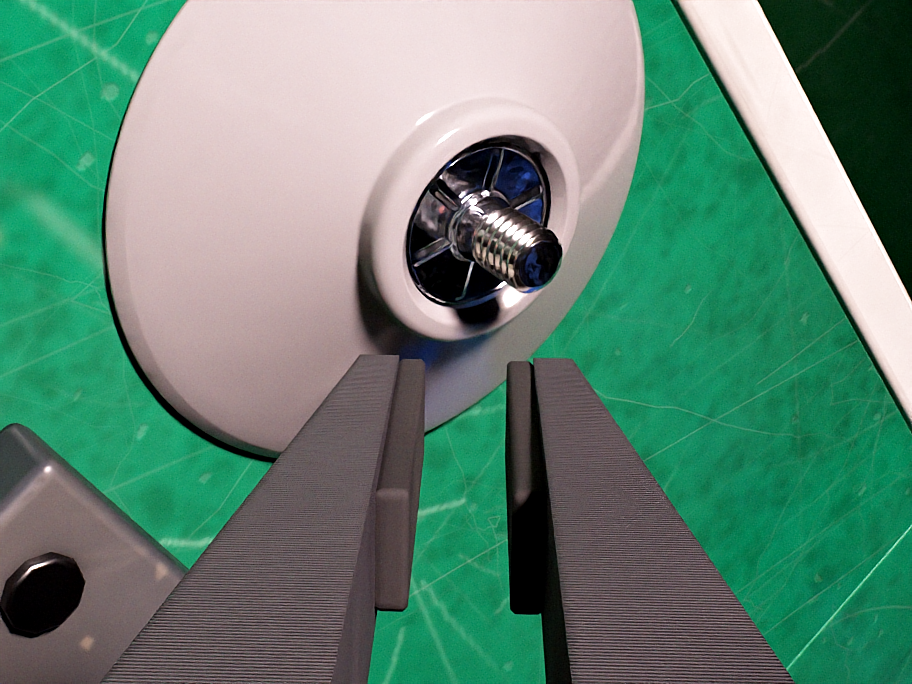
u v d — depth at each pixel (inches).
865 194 63.43
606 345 10.78
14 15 7.88
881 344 12.29
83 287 8.58
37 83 8.06
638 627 3.45
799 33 58.53
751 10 10.41
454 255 8.85
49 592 8.43
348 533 3.98
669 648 3.35
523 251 8.44
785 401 11.95
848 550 13.00
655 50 10.12
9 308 8.40
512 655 11.33
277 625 3.43
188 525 9.47
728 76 10.52
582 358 10.70
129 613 8.83
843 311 11.98
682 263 10.89
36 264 8.39
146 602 8.87
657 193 10.55
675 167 10.56
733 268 11.17
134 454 9.11
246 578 3.69
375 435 4.78
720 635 3.42
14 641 8.50
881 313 12.16
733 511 12.07
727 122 10.66
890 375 12.52
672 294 10.94
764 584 12.57
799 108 10.95
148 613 8.90
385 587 4.52
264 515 4.09
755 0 10.48
